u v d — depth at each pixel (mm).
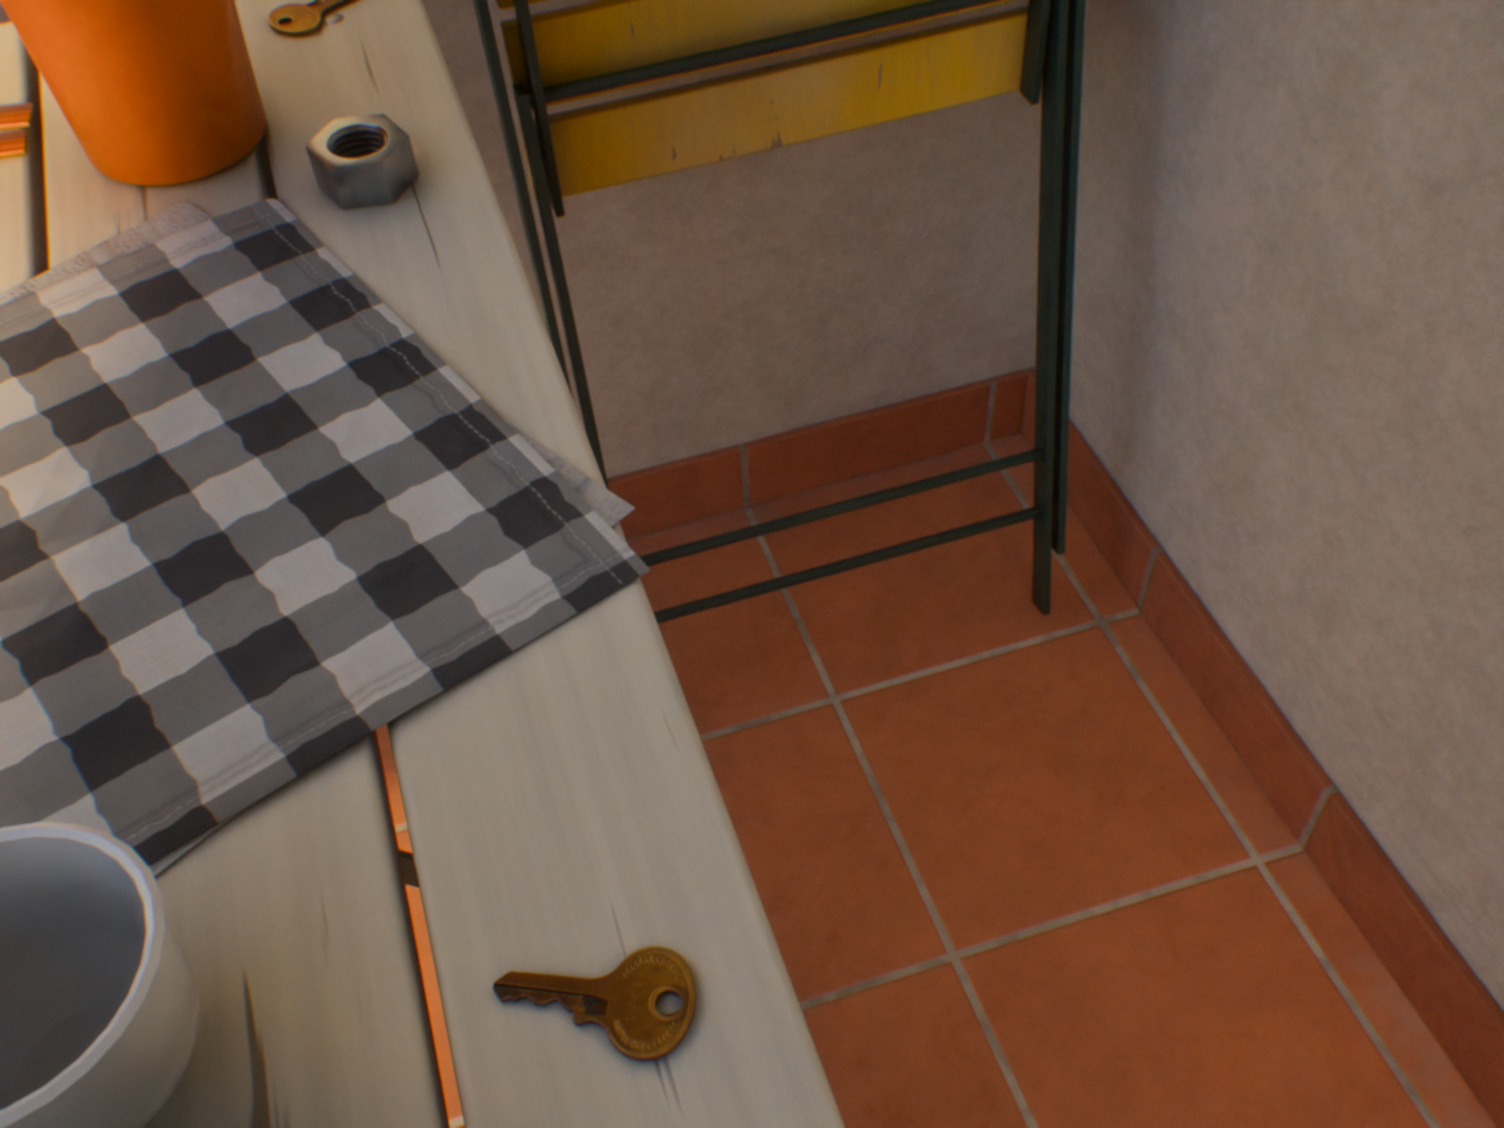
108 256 486
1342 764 1045
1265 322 986
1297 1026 1030
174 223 497
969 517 1357
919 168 1162
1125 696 1216
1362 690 995
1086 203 1184
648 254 1141
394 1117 294
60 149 531
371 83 551
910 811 1155
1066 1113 998
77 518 405
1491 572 841
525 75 903
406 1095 297
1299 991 1046
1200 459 1117
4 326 463
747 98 961
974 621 1276
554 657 368
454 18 958
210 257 481
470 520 397
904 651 1259
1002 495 1373
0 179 520
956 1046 1031
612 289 1155
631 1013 303
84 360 450
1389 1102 995
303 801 344
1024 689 1226
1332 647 1015
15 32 586
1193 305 1067
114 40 467
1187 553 1178
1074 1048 1026
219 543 396
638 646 368
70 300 470
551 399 431
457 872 329
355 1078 300
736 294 1197
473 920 321
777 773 1185
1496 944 937
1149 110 1056
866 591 1305
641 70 909
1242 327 1014
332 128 503
